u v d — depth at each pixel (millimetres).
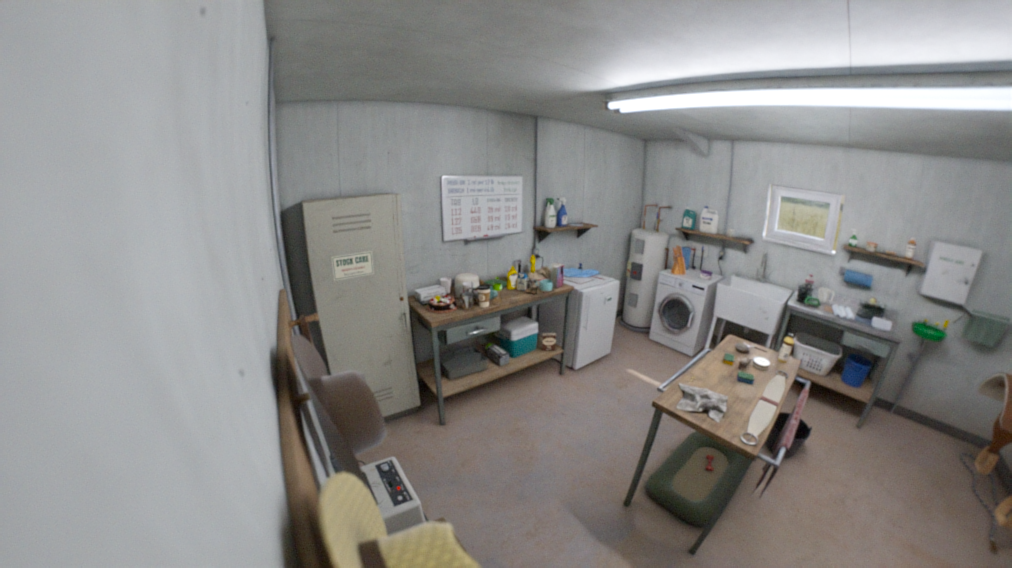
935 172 1397
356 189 2194
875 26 501
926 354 1586
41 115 50
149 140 129
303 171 1950
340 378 615
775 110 1575
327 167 2036
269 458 303
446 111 2407
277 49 983
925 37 445
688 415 1303
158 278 139
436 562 279
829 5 504
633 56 1234
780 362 1615
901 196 1663
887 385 1876
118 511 60
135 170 115
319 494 595
